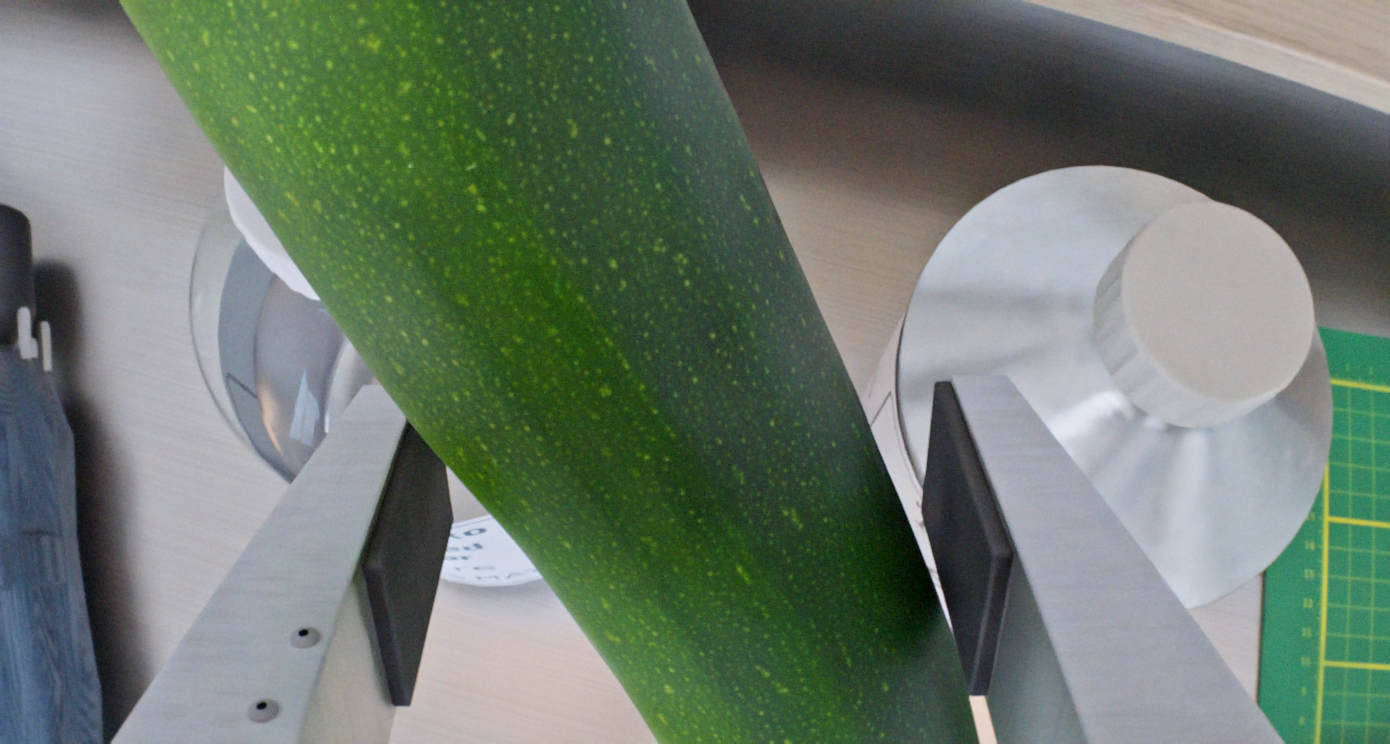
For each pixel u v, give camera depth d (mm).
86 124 435
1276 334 213
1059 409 240
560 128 101
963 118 434
